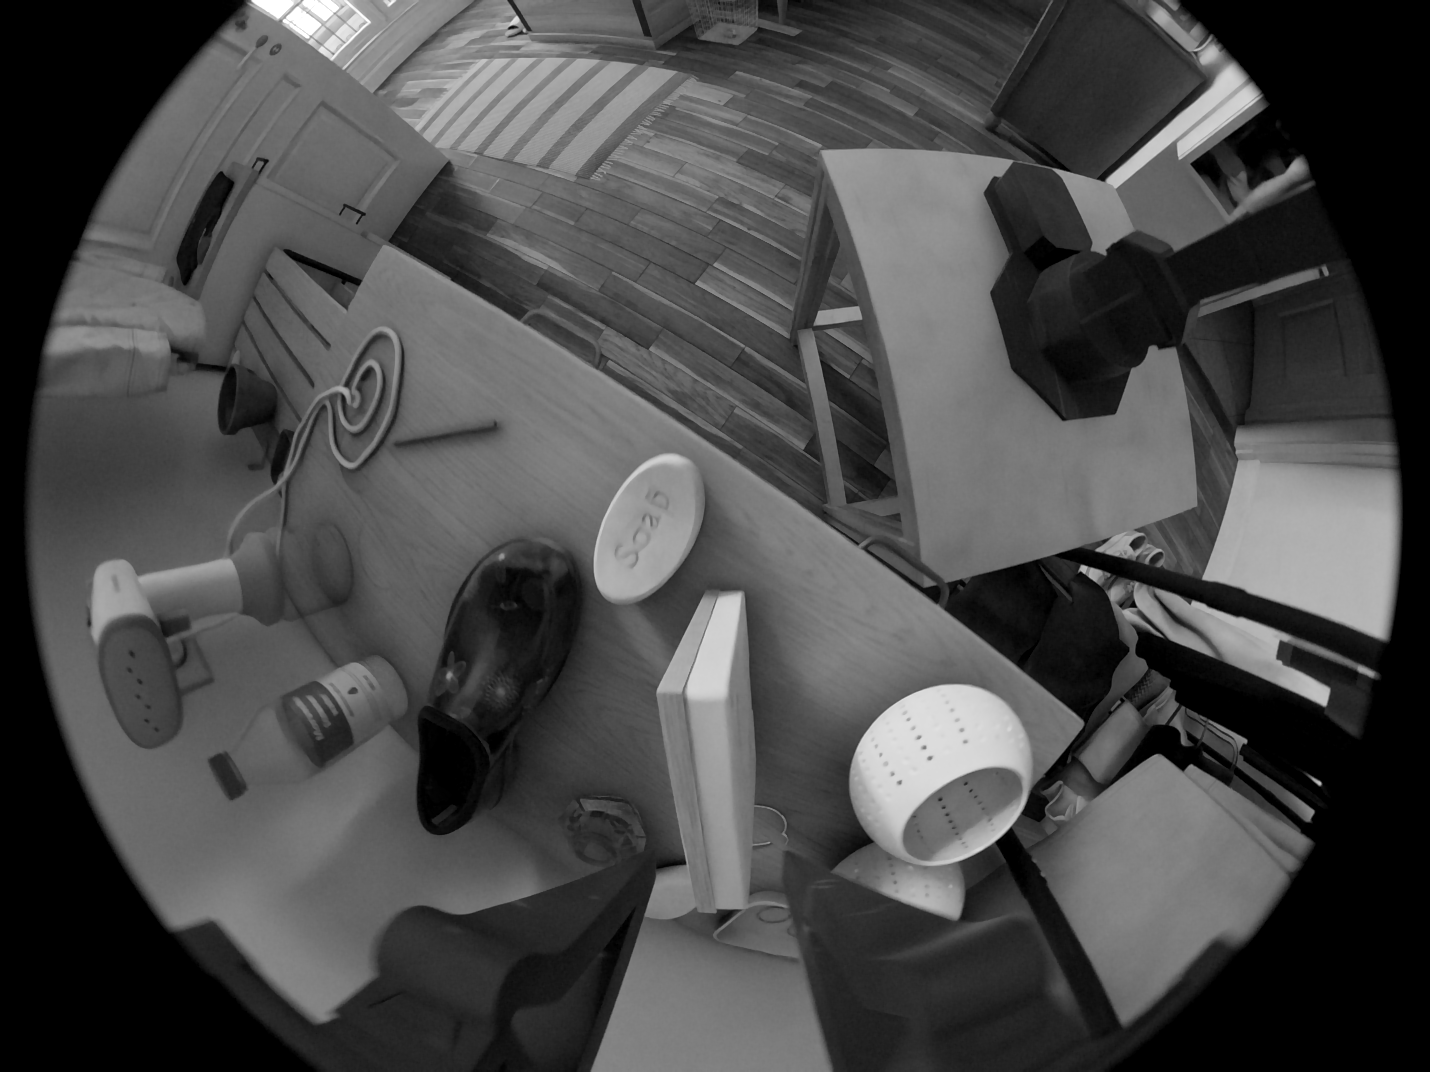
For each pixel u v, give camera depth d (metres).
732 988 0.247
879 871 0.213
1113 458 0.336
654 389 1.065
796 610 0.263
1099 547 0.940
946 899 0.179
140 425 0.199
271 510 0.412
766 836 0.279
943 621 0.252
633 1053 0.136
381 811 0.243
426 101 1.074
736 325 1.029
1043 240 0.284
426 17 0.870
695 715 0.134
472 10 0.997
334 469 0.301
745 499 0.261
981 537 0.364
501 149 1.051
